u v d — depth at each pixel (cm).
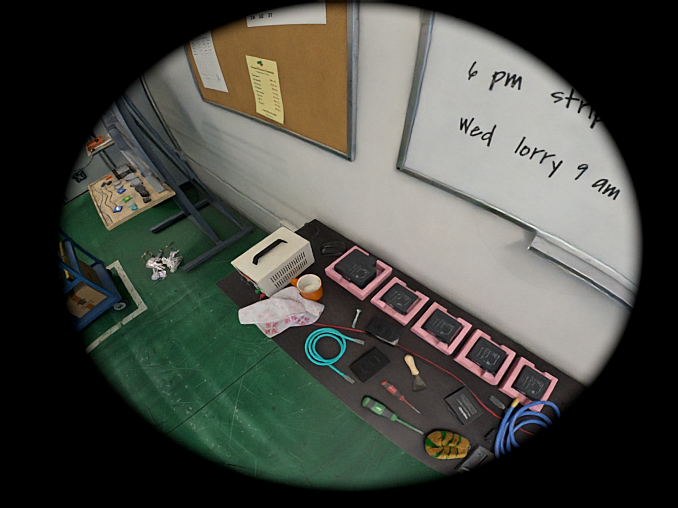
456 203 57.7
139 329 148.1
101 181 143.6
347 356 75.2
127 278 172.4
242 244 193.9
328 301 86.8
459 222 61.3
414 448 58.7
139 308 157.6
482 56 31.8
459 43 32.2
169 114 154.7
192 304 161.0
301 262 88.1
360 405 66.3
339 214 98.8
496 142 40.7
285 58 56.2
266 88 69.5
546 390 64.0
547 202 41.8
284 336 78.9
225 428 115.2
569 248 44.0
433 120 45.5
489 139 41.1
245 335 148.8
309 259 91.6
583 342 58.4
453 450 54.5
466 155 46.3
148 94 150.7
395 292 84.5
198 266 180.5
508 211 48.7
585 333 56.1
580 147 32.0
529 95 31.8
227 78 78.3
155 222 209.4
